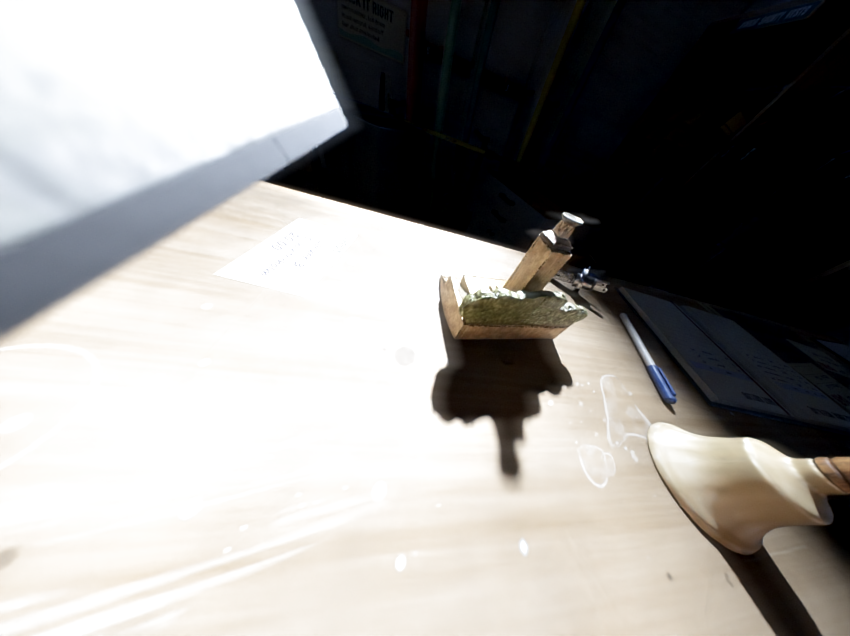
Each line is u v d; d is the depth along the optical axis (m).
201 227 0.195
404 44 1.696
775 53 1.308
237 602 0.077
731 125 1.170
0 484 0.080
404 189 1.410
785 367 0.337
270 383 0.127
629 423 0.186
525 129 1.699
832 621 0.129
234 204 0.232
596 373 0.217
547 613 0.097
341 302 0.184
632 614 0.105
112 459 0.091
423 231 0.318
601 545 0.121
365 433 0.124
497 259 0.327
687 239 1.363
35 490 0.081
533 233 1.243
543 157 1.826
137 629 0.069
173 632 0.071
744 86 1.522
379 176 1.184
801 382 0.317
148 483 0.090
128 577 0.075
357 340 0.163
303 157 2.145
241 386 0.122
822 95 0.911
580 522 0.125
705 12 1.602
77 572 0.073
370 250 0.247
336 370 0.144
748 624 0.116
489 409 0.157
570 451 0.153
